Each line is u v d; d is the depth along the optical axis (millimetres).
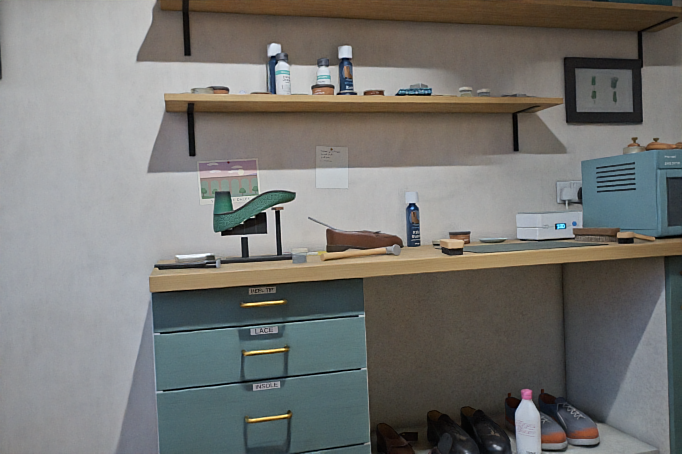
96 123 1952
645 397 1988
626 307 2054
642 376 1997
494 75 2322
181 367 1487
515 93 2347
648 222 2031
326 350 1583
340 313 1592
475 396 2301
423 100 2032
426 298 2243
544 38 2377
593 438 1965
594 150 2444
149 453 2008
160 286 1434
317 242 2148
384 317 2201
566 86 2389
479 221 2313
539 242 2051
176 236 2021
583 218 2358
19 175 1895
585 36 2426
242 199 2076
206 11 2028
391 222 2220
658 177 1982
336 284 1588
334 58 2156
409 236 2160
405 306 2222
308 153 2135
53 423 1930
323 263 1585
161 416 1476
